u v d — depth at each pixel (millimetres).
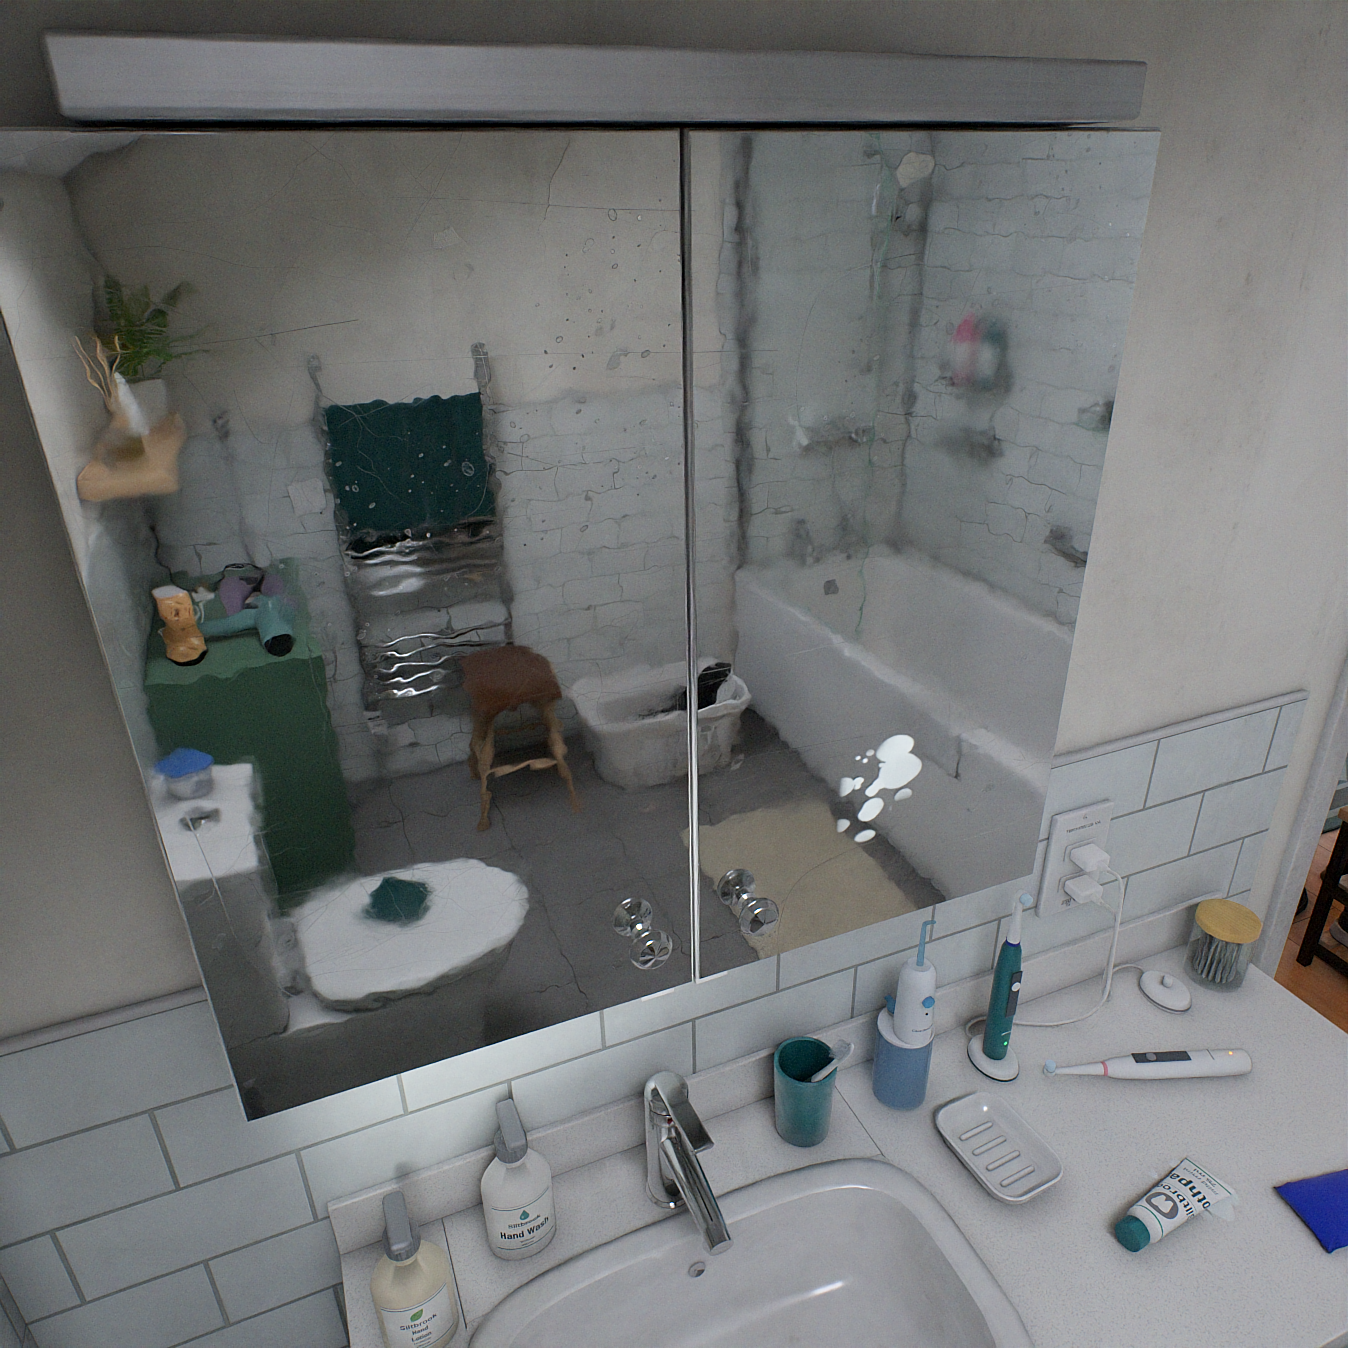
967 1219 995
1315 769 1316
